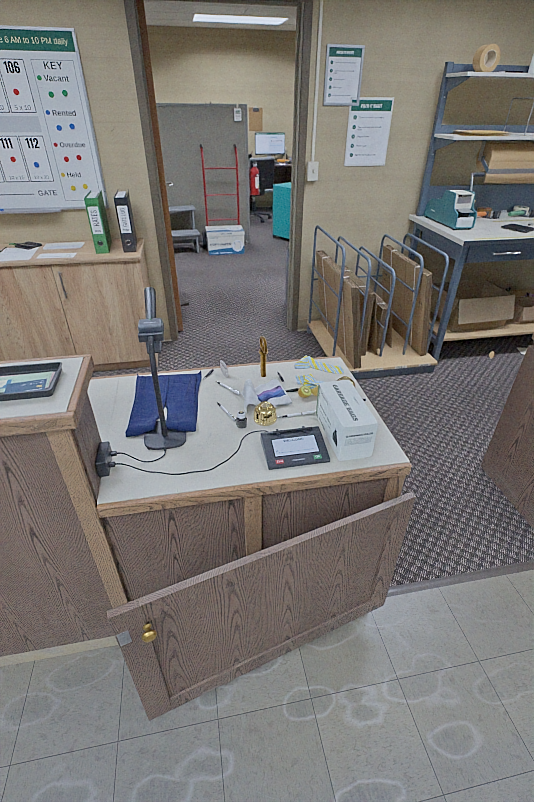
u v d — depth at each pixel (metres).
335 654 1.524
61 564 1.213
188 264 5.077
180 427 1.303
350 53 2.631
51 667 1.480
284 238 6.069
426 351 3.101
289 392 1.513
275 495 1.221
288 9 4.957
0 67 2.358
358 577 1.356
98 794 1.212
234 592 1.096
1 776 1.242
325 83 2.689
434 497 2.133
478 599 1.698
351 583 1.357
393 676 1.468
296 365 1.653
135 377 1.583
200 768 1.261
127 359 3.039
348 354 3.008
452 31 2.670
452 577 1.774
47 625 1.363
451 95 2.870
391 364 3.023
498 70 2.747
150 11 5.176
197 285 4.511
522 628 1.607
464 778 1.249
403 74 2.750
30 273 2.595
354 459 1.234
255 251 5.537
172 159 5.130
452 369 3.153
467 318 3.116
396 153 3.010
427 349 3.153
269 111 7.022
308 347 3.409
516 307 3.340
